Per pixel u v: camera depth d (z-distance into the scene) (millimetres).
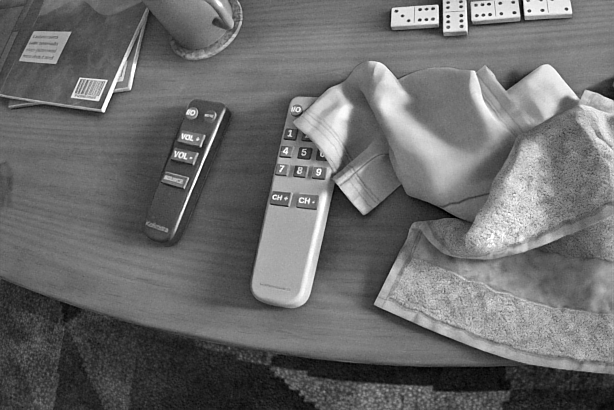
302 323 387
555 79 448
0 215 518
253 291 394
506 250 361
